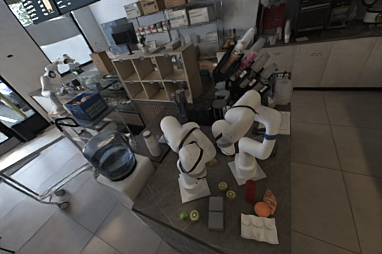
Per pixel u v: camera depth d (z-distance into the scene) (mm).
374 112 2300
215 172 1089
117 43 1843
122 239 1743
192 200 970
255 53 1342
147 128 1682
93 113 2193
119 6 4427
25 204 2433
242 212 863
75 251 1761
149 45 4666
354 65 2479
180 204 973
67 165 2915
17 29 3622
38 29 3990
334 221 1464
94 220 1984
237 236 786
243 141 870
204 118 1434
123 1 4287
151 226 1140
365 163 1792
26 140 3840
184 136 577
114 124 2505
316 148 2062
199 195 980
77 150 3205
